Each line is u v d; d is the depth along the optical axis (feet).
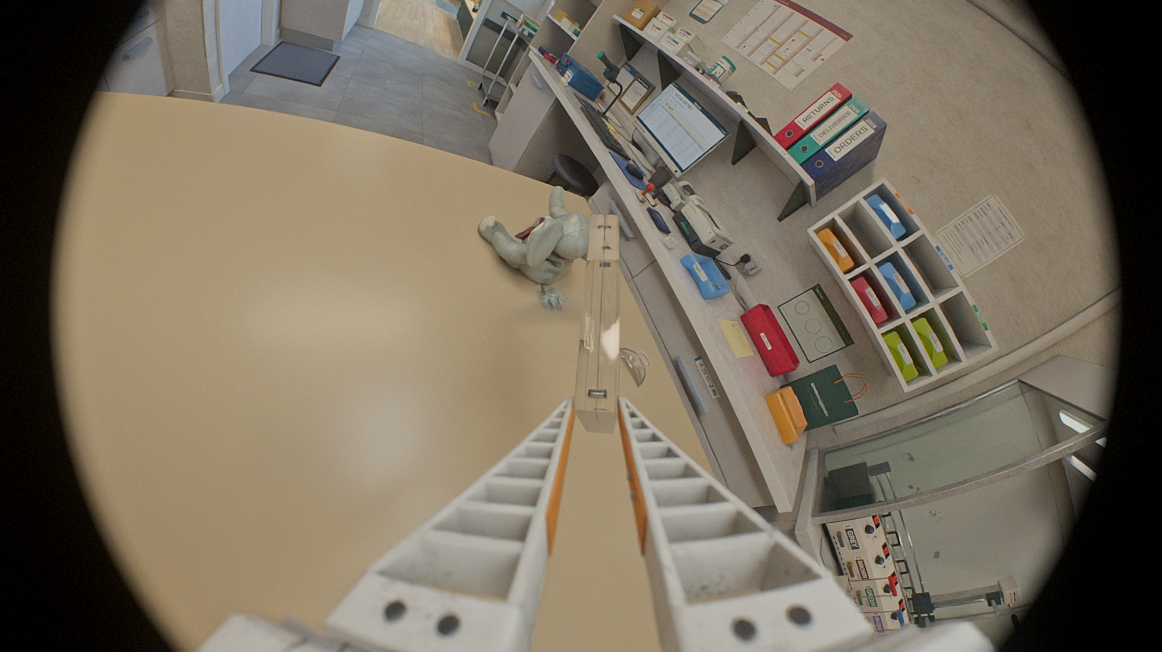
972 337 1.765
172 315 0.572
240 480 0.557
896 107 2.323
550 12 5.849
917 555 2.013
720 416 2.529
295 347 0.875
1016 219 1.488
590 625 0.973
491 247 1.874
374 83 5.472
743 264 3.989
